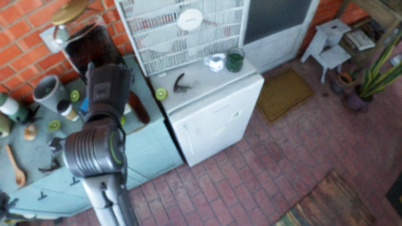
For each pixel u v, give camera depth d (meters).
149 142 0.939
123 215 0.258
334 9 1.623
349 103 1.655
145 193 1.434
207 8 0.702
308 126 1.633
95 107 0.304
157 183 1.474
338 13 1.673
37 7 0.573
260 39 1.474
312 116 1.679
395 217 1.142
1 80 0.683
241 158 1.537
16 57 0.661
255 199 1.370
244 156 1.544
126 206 0.270
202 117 0.873
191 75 0.908
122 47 0.947
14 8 0.522
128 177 1.162
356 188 1.318
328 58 1.705
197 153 1.275
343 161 1.445
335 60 1.690
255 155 1.541
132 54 0.979
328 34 1.525
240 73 0.899
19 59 0.674
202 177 1.480
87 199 1.141
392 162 1.378
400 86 1.790
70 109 0.738
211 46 0.965
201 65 0.936
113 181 0.254
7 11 0.513
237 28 0.847
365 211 1.207
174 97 0.852
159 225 1.310
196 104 0.833
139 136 0.830
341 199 1.288
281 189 1.389
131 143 0.859
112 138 0.258
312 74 1.922
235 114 1.045
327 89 1.818
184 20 0.711
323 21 1.703
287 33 1.598
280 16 1.356
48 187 0.775
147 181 1.482
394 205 1.188
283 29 1.513
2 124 0.734
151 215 1.351
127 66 0.938
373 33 1.936
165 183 1.469
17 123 0.811
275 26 1.430
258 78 0.885
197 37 0.812
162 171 1.394
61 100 0.726
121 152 0.273
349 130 1.579
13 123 0.813
